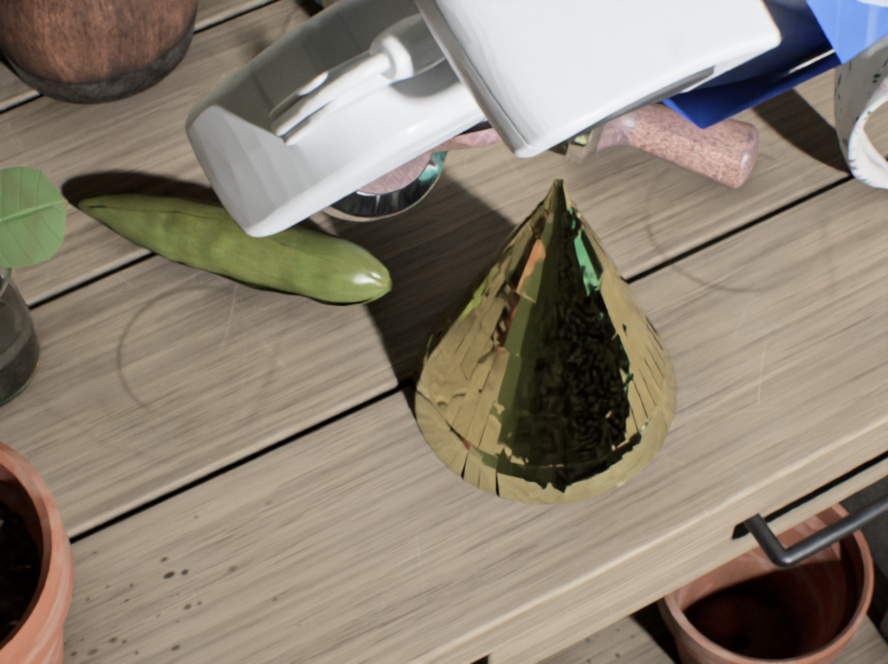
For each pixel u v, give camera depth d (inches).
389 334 33.90
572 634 35.88
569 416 30.70
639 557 31.44
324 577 30.93
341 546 31.28
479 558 31.12
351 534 31.42
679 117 35.08
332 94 13.68
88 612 30.55
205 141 15.87
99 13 34.54
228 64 37.99
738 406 32.87
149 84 37.40
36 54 35.54
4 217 27.30
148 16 35.27
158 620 30.46
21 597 26.69
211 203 34.32
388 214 21.99
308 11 38.88
